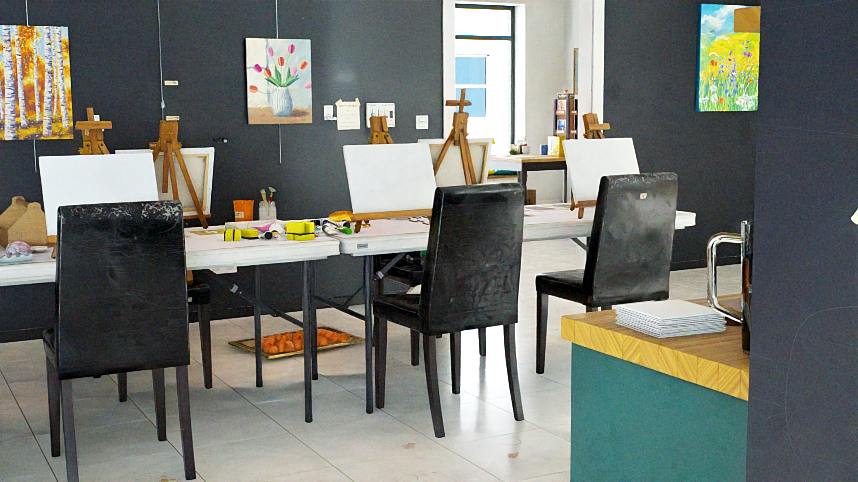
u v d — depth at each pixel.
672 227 4.613
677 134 7.753
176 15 5.929
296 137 6.348
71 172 3.770
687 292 6.988
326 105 6.417
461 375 4.918
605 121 7.429
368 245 4.167
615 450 1.657
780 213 1.062
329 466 3.701
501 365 5.098
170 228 3.436
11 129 5.553
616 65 7.421
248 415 4.317
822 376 1.028
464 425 4.157
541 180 12.530
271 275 6.370
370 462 3.739
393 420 4.231
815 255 1.026
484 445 3.913
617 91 7.450
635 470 1.616
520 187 4.060
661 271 4.654
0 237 4.047
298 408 4.409
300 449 3.886
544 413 4.307
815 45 1.008
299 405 4.453
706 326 1.613
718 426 1.448
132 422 4.236
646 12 7.494
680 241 7.881
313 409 4.393
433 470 3.652
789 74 1.039
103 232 3.341
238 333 5.862
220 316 6.232
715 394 1.449
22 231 3.926
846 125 0.983
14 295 5.684
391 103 6.597
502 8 12.271
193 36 5.987
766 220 1.079
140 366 3.505
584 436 1.729
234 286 4.318
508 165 9.724
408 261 5.267
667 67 7.640
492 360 5.198
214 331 5.919
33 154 5.651
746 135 8.078
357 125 6.526
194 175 4.429
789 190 1.049
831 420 1.022
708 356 1.464
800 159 1.034
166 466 3.717
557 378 4.849
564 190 11.501
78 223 3.301
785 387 1.072
